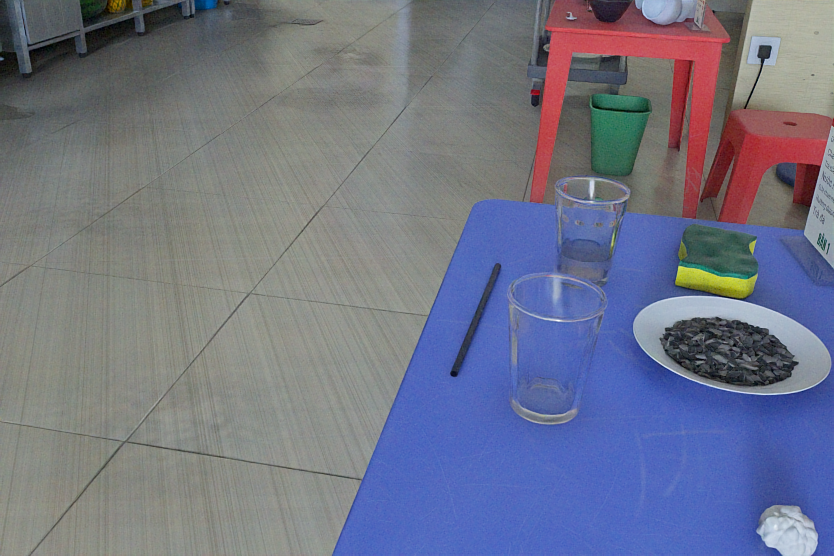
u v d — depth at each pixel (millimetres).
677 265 837
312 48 3925
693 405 620
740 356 661
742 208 2016
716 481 544
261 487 1201
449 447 567
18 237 1940
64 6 3409
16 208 2094
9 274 1771
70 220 2037
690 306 729
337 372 1475
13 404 1361
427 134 2759
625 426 594
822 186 854
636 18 2178
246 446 1285
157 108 2938
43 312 1632
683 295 779
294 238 1982
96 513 1144
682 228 923
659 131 2872
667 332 696
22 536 1102
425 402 613
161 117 2841
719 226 931
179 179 2313
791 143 1950
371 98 3149
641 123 2349
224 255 1886
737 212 2024
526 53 3977
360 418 1357
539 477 542
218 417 1348
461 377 644
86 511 1147
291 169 2413
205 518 1142
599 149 2413
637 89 3402
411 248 1951
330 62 3672
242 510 1158
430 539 490
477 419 597
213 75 3395
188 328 1594
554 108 2125
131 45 3863
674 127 2673
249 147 2582
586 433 586
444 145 2659
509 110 3057
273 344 1552
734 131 2081
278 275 1806
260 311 1662
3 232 1962
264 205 2161
